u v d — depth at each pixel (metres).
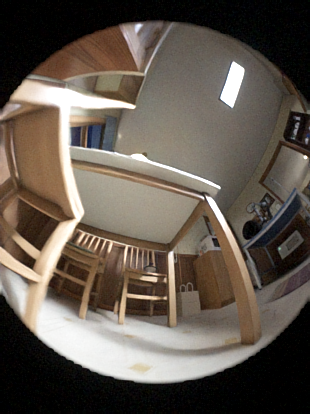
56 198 0.256
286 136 0.825
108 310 0.648
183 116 1.527
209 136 1.724
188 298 0.811
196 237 1.939
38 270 0.103
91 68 0.175
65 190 0.195
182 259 1.479
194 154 1.996
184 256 1.519
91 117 0.788
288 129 0.696
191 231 2.034
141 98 1.245
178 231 0.810
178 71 0.908
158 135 1.789
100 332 0.168
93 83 0.470
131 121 1.603
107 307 0.672
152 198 0.614
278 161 1.692
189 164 2.143
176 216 0.704
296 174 1.711
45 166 0.182
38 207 0.218
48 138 0.113
